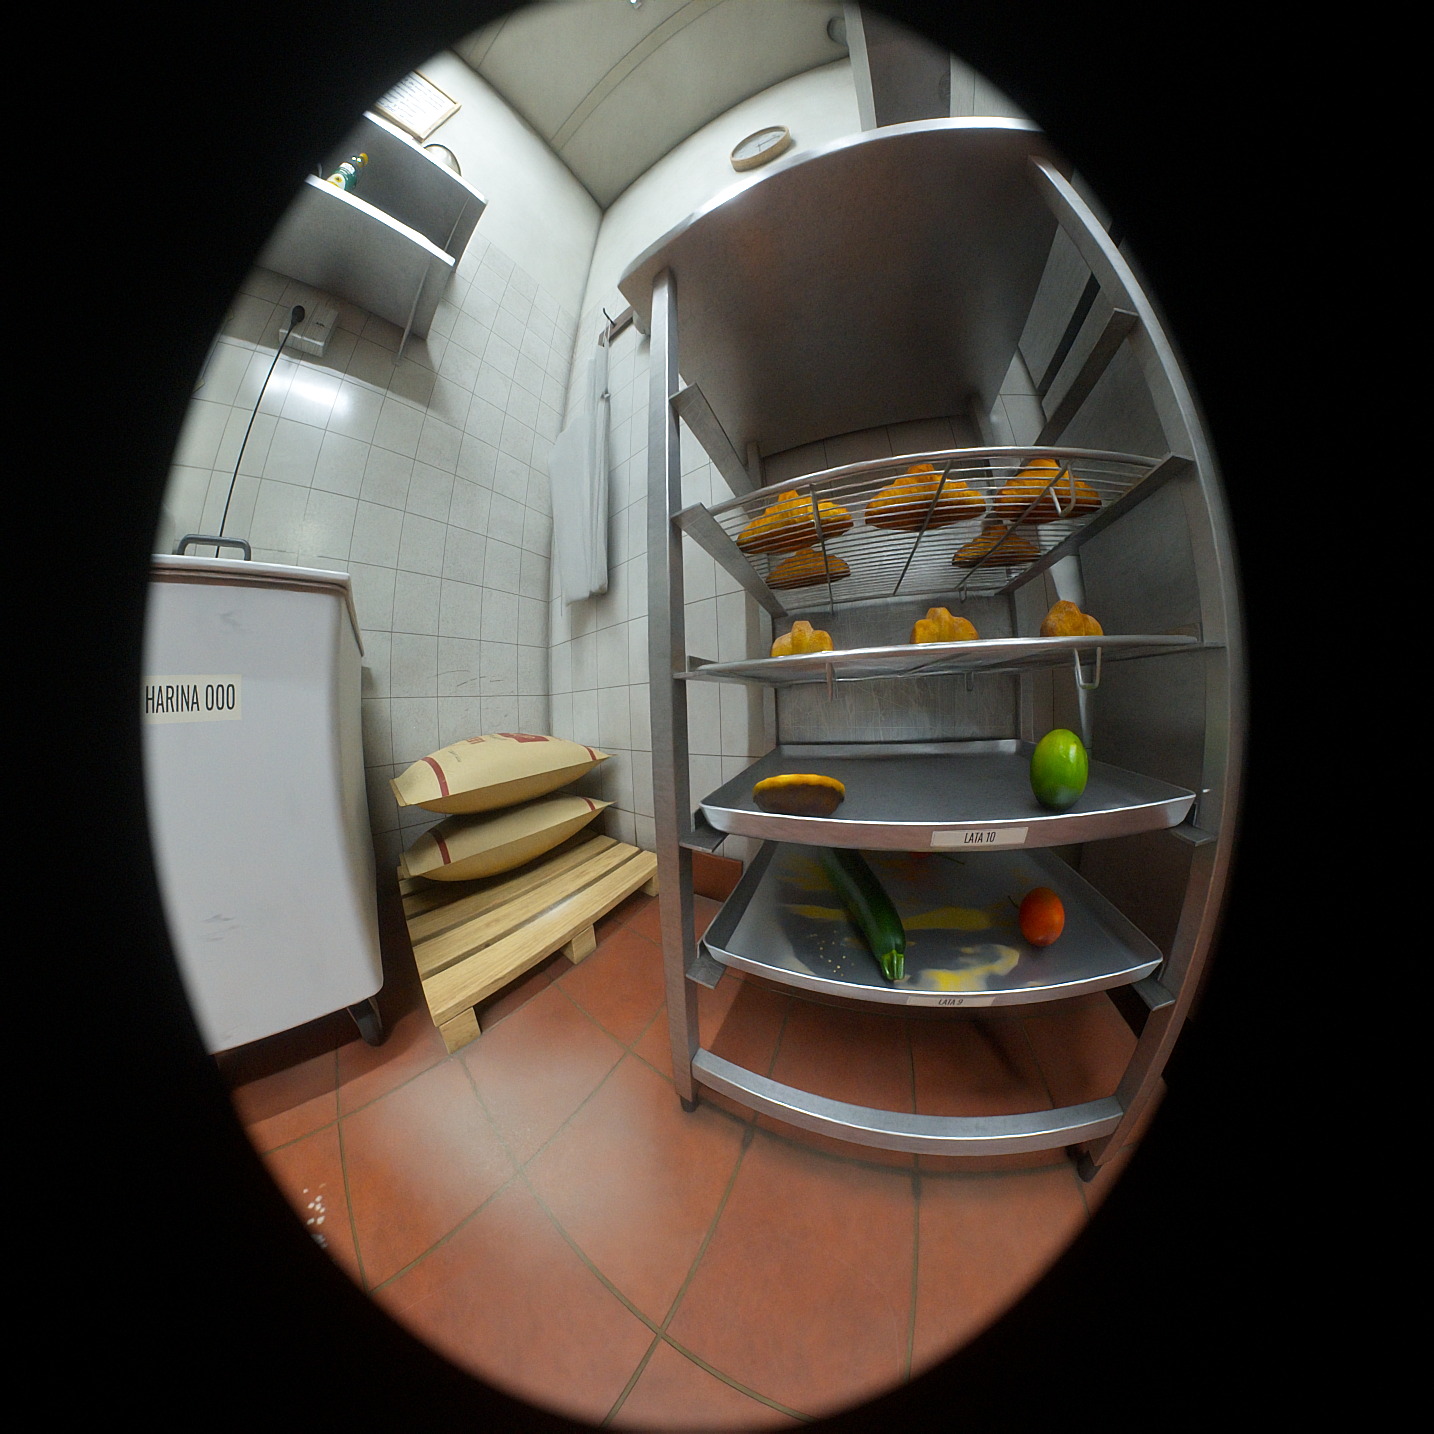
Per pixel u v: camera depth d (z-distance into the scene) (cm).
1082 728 25.8
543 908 51.1
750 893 33.7
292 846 12.8
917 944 20.1
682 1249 10.5
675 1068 23.9
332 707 19.0
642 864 71.2
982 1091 14.5
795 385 39.8
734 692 65.3
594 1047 31.2
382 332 34.2
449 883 52.1
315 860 15.2
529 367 86.1
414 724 61.2
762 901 32.2
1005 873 23.1
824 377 37.3
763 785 23.7
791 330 30.5
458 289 51.0
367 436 40.1
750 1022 35.5
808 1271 7.5
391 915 43.3
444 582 68.7
